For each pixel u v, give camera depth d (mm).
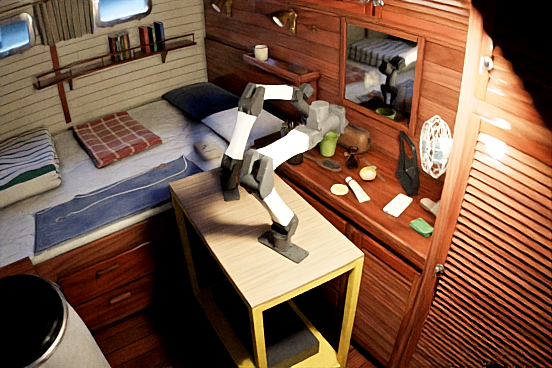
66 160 2499
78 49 2703
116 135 2693
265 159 1221
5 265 1662
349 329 1717
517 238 918
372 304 1805
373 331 1857
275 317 2015
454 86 1629
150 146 2580
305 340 1887
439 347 1286
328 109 1401
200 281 2437
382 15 1477
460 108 976
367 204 1763
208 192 1844
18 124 2630
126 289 2091
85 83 2850
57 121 2827
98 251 1910
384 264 1642
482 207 991
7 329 1075
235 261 1474
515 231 925
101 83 2933
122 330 2208
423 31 1376
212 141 2565
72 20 2505
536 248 876
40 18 2344
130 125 2813
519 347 991
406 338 1459
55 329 1101
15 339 1046
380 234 1596
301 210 1719
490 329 1072
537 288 903
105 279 1981
